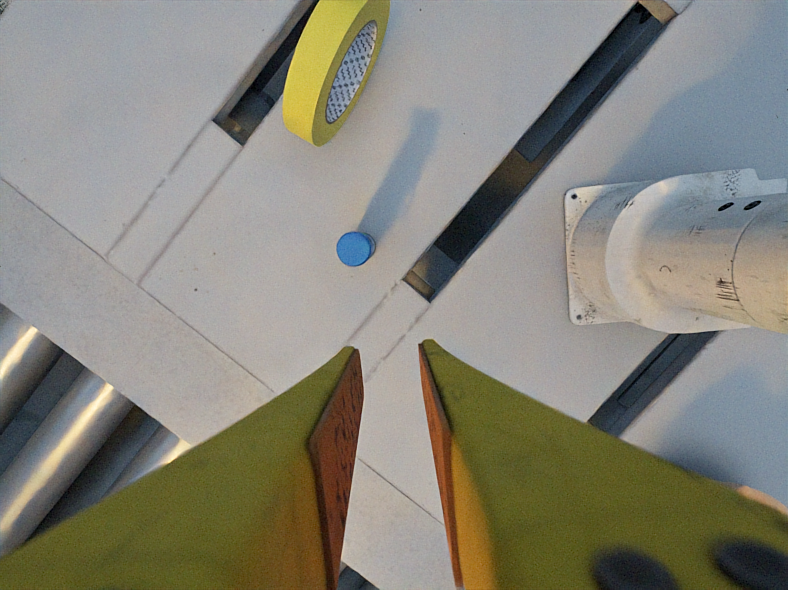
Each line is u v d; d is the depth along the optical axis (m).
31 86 0.393
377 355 0.424
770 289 0.217
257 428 0.058
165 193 0.405
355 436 0.092
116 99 0.395
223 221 0.408
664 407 0.430
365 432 0.434
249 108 0.606
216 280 0.415
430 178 0.403
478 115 0.396
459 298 0.417
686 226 0.283
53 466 0.635
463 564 0.052
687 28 0.386
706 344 0.424
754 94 0.393
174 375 0.596
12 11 0.386
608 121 0.396
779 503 0.371
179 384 0.598
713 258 0.251
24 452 0.639
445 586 0.636
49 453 0.628
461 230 1.181
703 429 0.433
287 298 0.417
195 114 0.396
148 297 0.583
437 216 0.407
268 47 0.392
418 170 0.402
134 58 0.390
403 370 0.426
